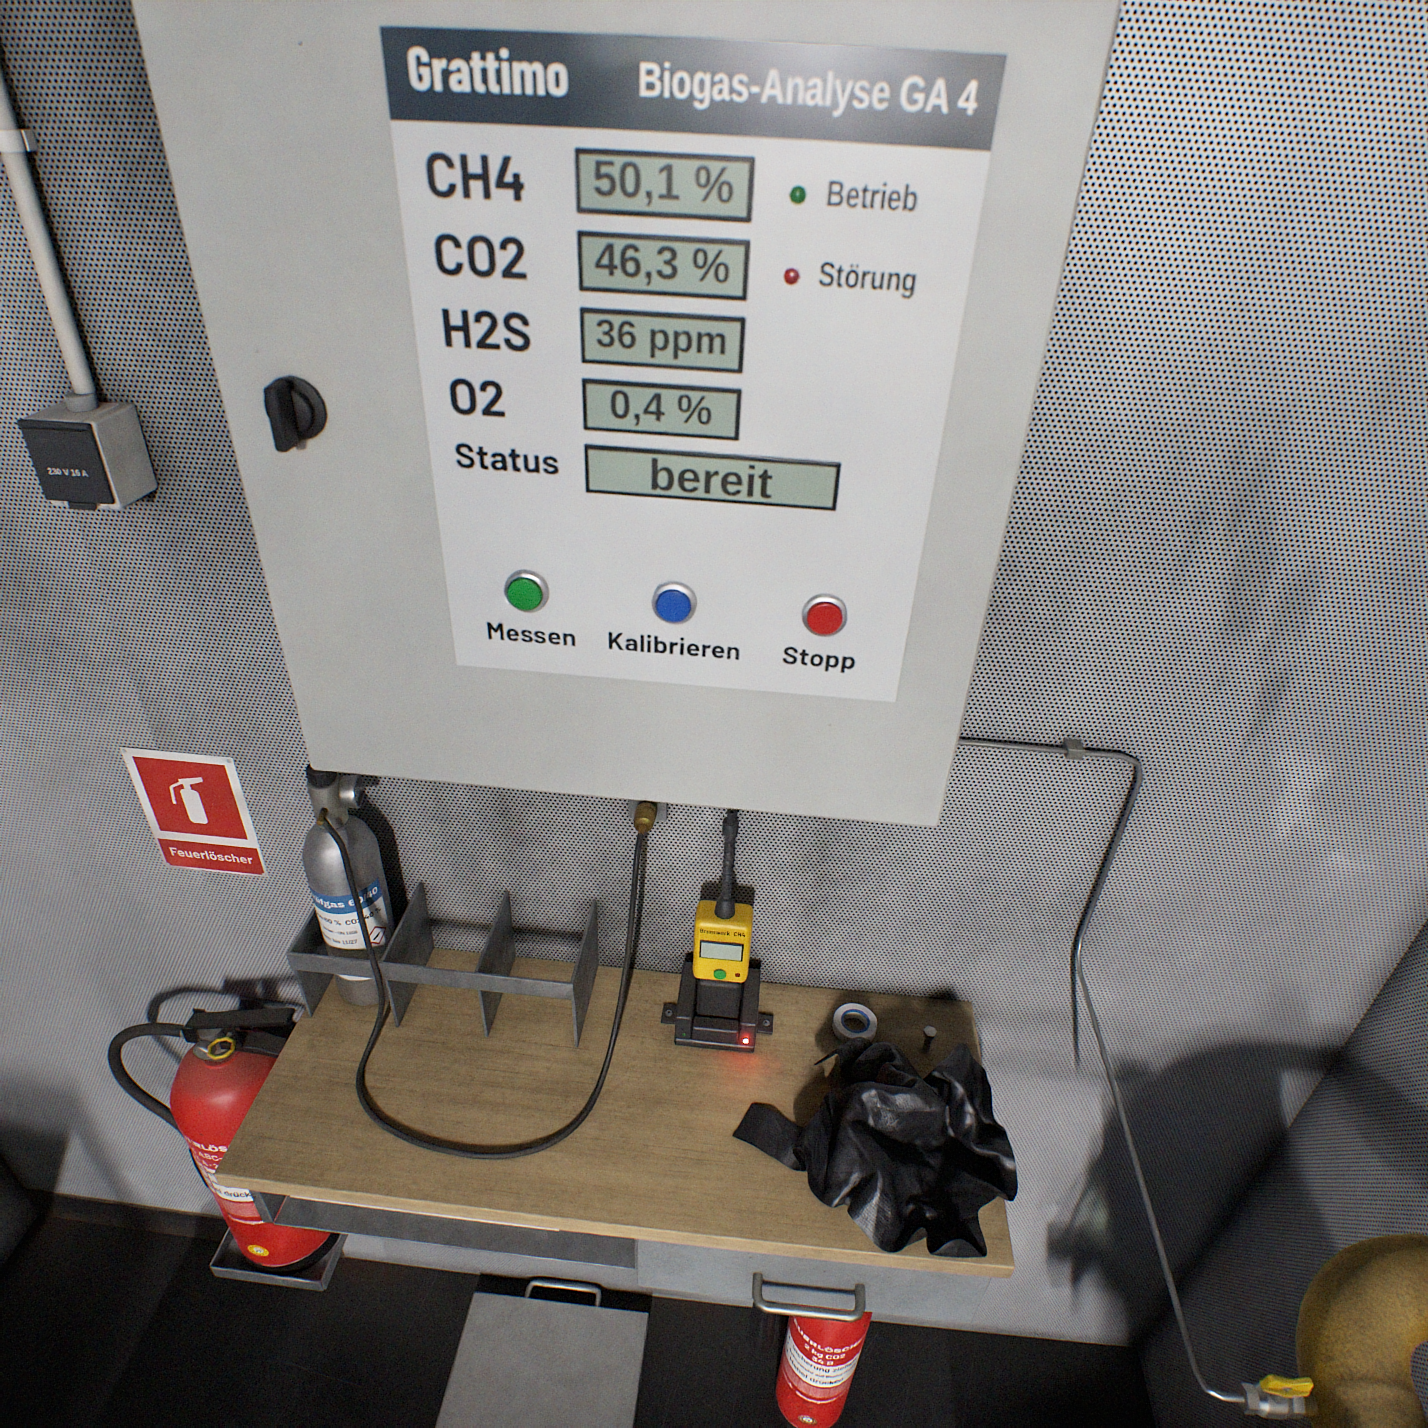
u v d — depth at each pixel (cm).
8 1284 154.0
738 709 64.0
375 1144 91.9
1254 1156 122.4
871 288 48.4
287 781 100.8
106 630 92.0
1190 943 102.0
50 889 114.6
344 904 96.2
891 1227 84.9
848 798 67.4
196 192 48.8
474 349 52.0
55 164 68.6
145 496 83.3
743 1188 89.9
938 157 44.9
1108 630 82.2
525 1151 91.5
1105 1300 146.5
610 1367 145.4
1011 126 44.1
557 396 53.0
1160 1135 121.5
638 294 49.4
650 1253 89.6
